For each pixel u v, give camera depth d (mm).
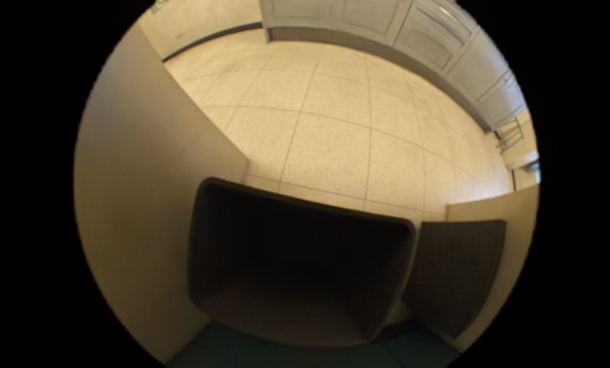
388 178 475
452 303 127
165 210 156
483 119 508
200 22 503
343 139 505
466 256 169
